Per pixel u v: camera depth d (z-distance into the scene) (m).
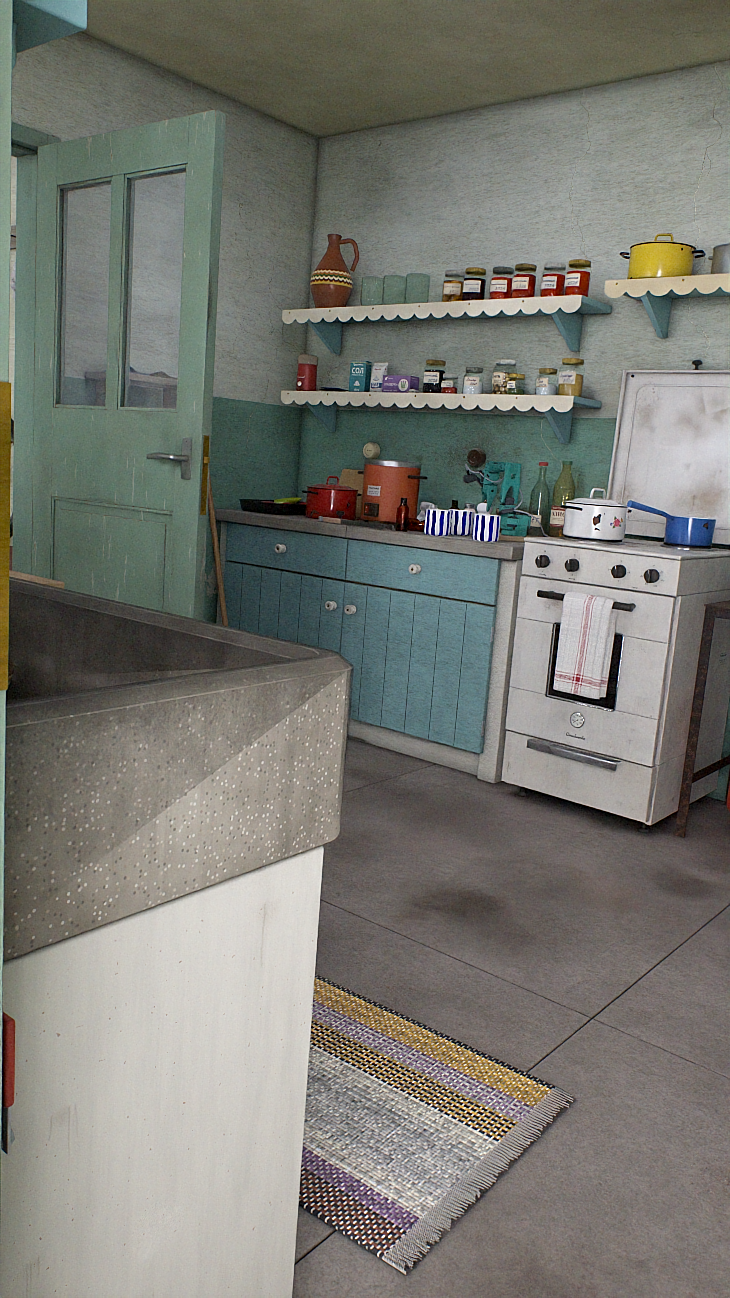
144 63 3.495
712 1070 1.796
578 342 3.527
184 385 2.919
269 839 0.990
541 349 3.636
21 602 1.398
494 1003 1.966
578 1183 1.479
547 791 3.115
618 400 3.468
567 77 3.363
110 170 3.021
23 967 0.794
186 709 0.874
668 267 3.118
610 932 2.315
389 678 3.576
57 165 3.167
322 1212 1.377
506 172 3.660
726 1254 1.363
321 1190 1.424
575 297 3.287
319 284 4.005
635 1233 1.389
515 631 3.123
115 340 3.083
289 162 4.091
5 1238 0.826
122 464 3.120
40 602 1.368
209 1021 0.975
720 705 3.241
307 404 4.148
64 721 0.778
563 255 3.548
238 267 3.979
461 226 3.801
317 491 3.851
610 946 2.245
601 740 2.970
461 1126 1.587
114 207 3.026
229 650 1.137
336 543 3.675
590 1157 1.538
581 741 3.013
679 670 2.909
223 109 3.790
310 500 3.881
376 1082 1.676
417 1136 1.548
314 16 3.046
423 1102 1.633
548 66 3.285
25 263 3.397
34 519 3.424
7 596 0.576
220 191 2.802
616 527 3.046
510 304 3.440
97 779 0.812
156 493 3.038
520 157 3.618
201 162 2.792
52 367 3.283
